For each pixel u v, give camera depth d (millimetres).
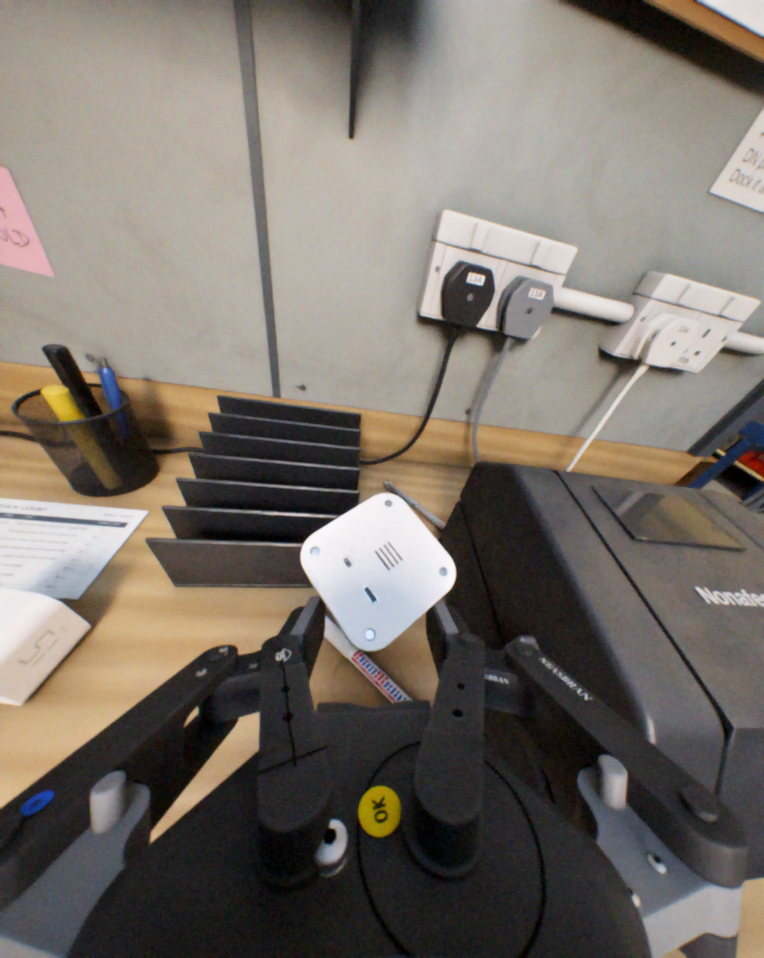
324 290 316
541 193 279
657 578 159
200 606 264
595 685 127
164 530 313
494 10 210
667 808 53
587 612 137
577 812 64
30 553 267
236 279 302
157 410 391
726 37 215
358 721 71
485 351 378
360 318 338
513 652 99
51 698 202
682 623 140
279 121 235
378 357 370
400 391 405
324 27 208
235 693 91
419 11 207
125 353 339
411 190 269
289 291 313
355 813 52
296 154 247
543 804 54
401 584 131
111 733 66
